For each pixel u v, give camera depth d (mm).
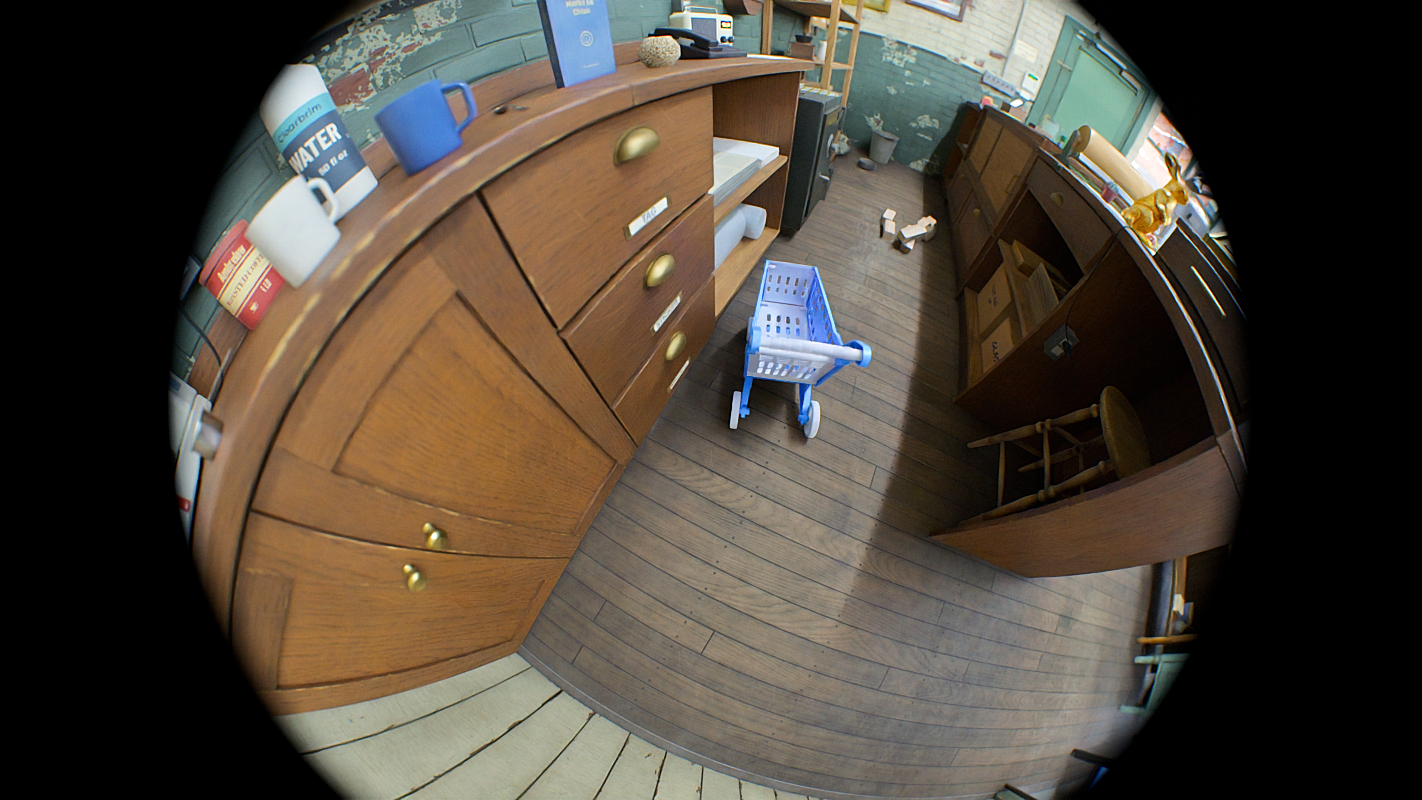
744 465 956
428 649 302
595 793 291
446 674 338
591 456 665
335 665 120
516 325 334
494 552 433
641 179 402
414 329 210
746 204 1295
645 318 619
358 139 189
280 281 138
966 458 929
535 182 257
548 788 251
